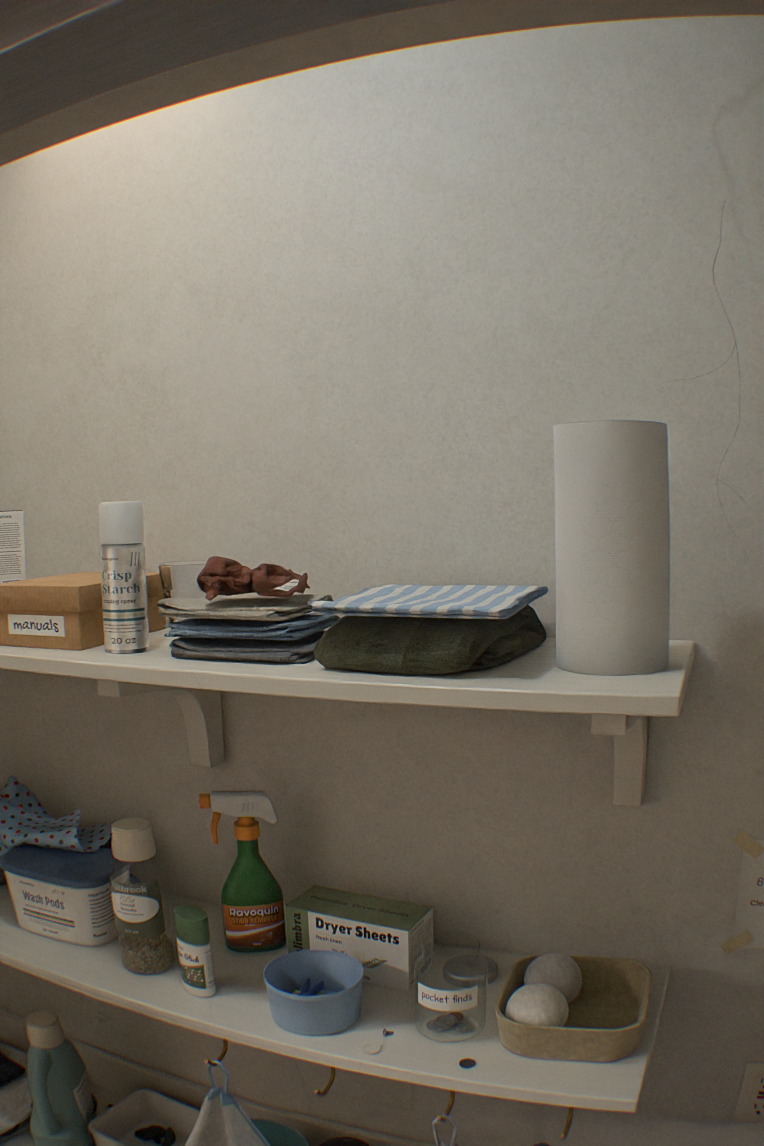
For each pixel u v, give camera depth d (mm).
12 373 1335
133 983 999
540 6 152
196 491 1212
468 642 811
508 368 1036
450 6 154
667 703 705
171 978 1019
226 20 126
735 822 969
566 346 1008
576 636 813
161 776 1274
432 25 163
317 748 1171
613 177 965
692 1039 999
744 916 967
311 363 1132
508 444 1044
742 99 892
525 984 929
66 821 1230
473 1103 1125
